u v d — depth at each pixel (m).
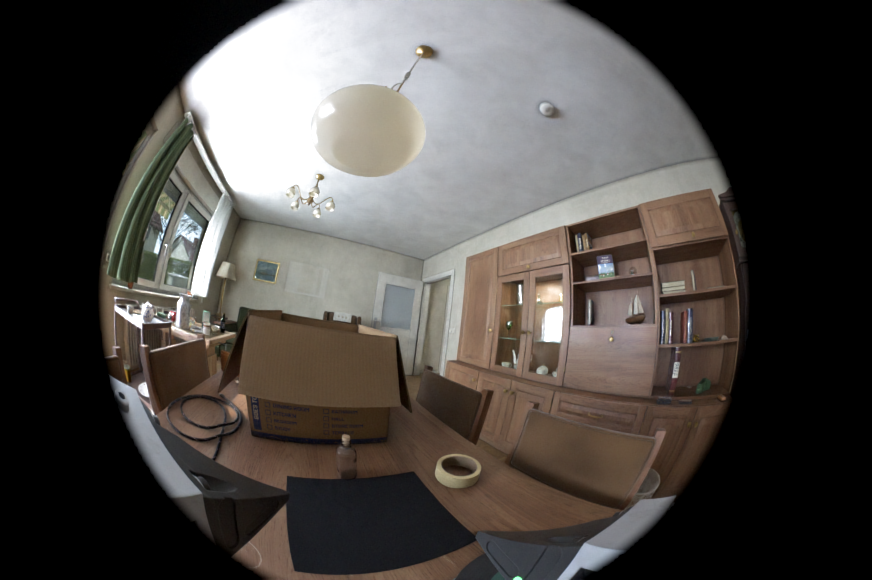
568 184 1.461
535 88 0.655
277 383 0.279
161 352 0.173
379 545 0.112
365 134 0.314
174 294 1.152
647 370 0.619
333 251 3.642
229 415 0.283
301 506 0.145
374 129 0.307
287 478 0.196
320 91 0.786
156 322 0.474
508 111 0.924
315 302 3.420
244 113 0.700
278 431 0.302
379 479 0.277
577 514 0.115
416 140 0.366
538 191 1.720
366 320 3.867
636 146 0.617
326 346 0.372
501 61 0.532
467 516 0.187
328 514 0.151
